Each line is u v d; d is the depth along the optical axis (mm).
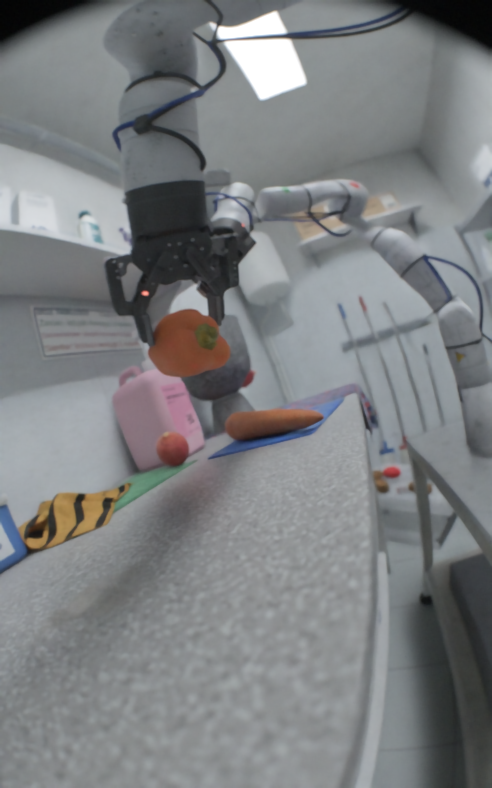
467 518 352
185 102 101
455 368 478
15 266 403
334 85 569
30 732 50
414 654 657
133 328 890
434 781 214
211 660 87
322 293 1887
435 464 520
